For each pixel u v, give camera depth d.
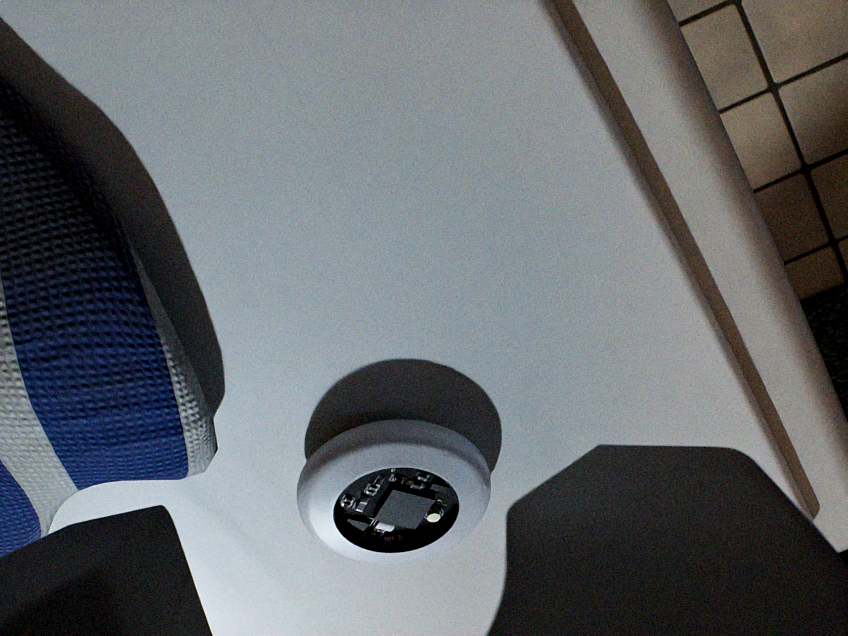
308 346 0.165
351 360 0.168
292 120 0.137
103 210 0.136
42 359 0.146
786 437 0.196
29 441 0.157
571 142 0.144
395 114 0.138
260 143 0.139
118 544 0.105
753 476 0.099
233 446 0.178
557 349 0.171
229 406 0.171
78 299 0.141
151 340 0.149
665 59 0.140
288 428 0.176
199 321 0.158
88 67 0.127
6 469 0.162
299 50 0.130
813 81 1.053
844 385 1.354
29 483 0.166
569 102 0.140
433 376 0.172
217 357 0.164
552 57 0.135
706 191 0.156
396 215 0.150
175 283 0.153
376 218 0.150
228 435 0.176
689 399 0.182
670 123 0.147
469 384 0.174
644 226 0.156
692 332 0.171
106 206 0.136
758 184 1.139
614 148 0.146
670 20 0.139
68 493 0.172
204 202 0.144
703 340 0.173
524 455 0.187
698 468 0.103
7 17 0.120
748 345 0.179
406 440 0.172
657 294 0.165
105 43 0.125
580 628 0.069
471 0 0.128
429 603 0.214
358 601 0.211
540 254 0.157
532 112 0.140
